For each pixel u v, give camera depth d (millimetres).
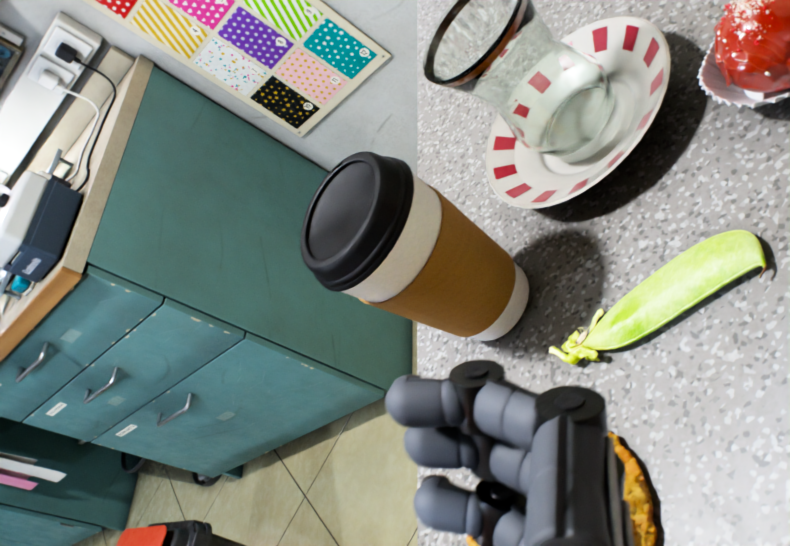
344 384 1707
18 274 1382
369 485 1807
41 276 1387
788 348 246
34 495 2667
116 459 2937
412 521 1637
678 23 353
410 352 1896
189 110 1719
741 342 260
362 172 309
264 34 1630
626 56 354
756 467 238
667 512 254
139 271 1427
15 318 1462
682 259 285
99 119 1742
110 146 1511
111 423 1926
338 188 320
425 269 302
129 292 1403
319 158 1964
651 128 338
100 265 1373
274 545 2013
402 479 1723
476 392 141
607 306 313
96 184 1446
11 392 1783
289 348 1613
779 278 259
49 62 1667
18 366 1668
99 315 1476
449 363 378
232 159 1748
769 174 280
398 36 1638
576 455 115
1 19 1624
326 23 1603
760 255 262
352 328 1782
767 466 235
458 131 467
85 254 1361
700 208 298
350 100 1795
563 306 333
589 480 111
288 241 1759
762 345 253
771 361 249
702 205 298
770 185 277
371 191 298
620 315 295
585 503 105
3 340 1528
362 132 1882
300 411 1838
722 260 270
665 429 268
